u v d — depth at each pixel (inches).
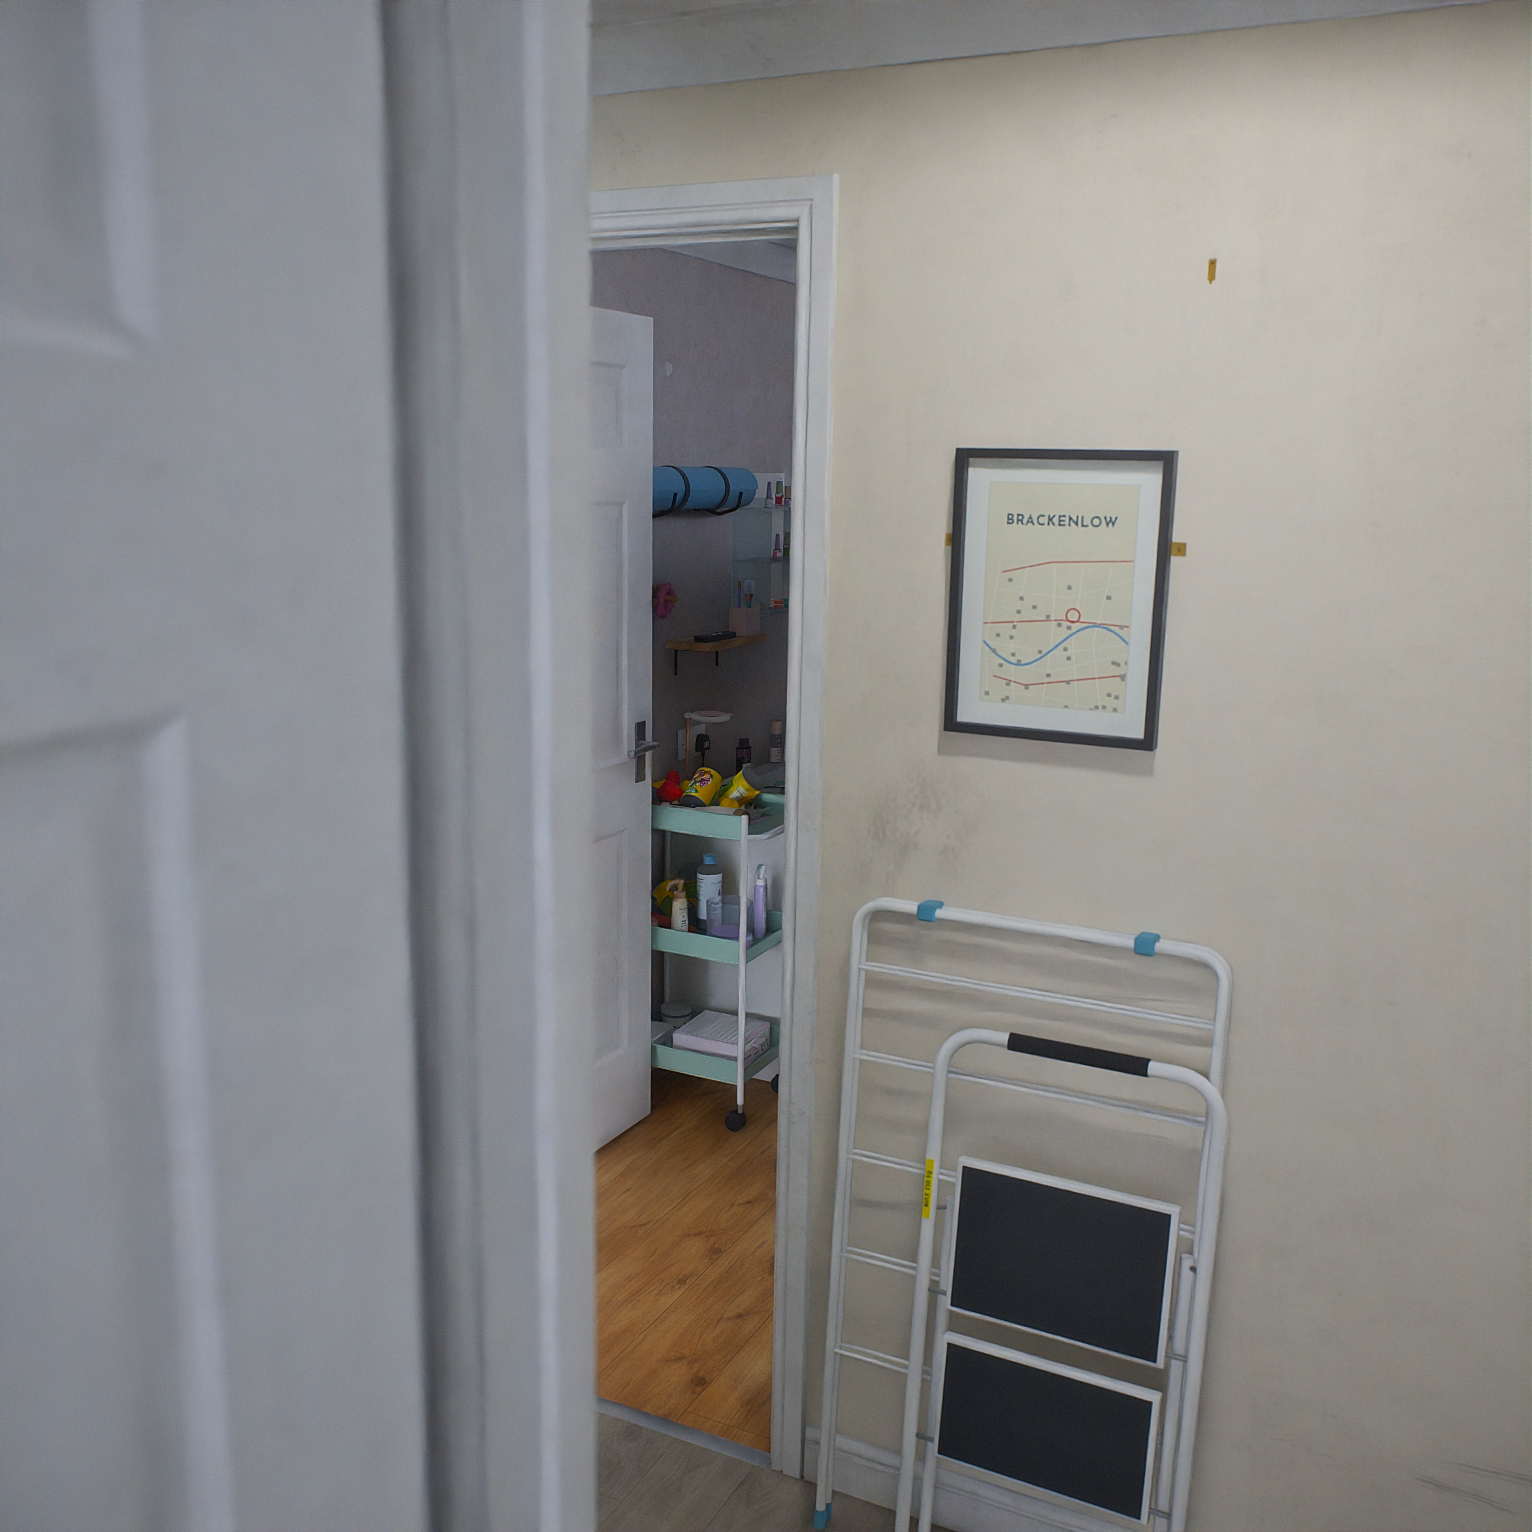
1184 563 78.41
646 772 145.26
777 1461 99.59
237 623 20.60
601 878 140.30
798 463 86.43
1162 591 77.98
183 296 19.19
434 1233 28.75
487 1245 29.13
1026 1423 84.73
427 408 25.55
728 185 85.29
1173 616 79.13
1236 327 75.28
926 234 81.42
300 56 20.53
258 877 21.46
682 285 155.02
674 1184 139.07
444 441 25.79
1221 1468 86.32
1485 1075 76.23
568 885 29.51
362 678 22.99
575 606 28.68
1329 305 73.22
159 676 19.49
